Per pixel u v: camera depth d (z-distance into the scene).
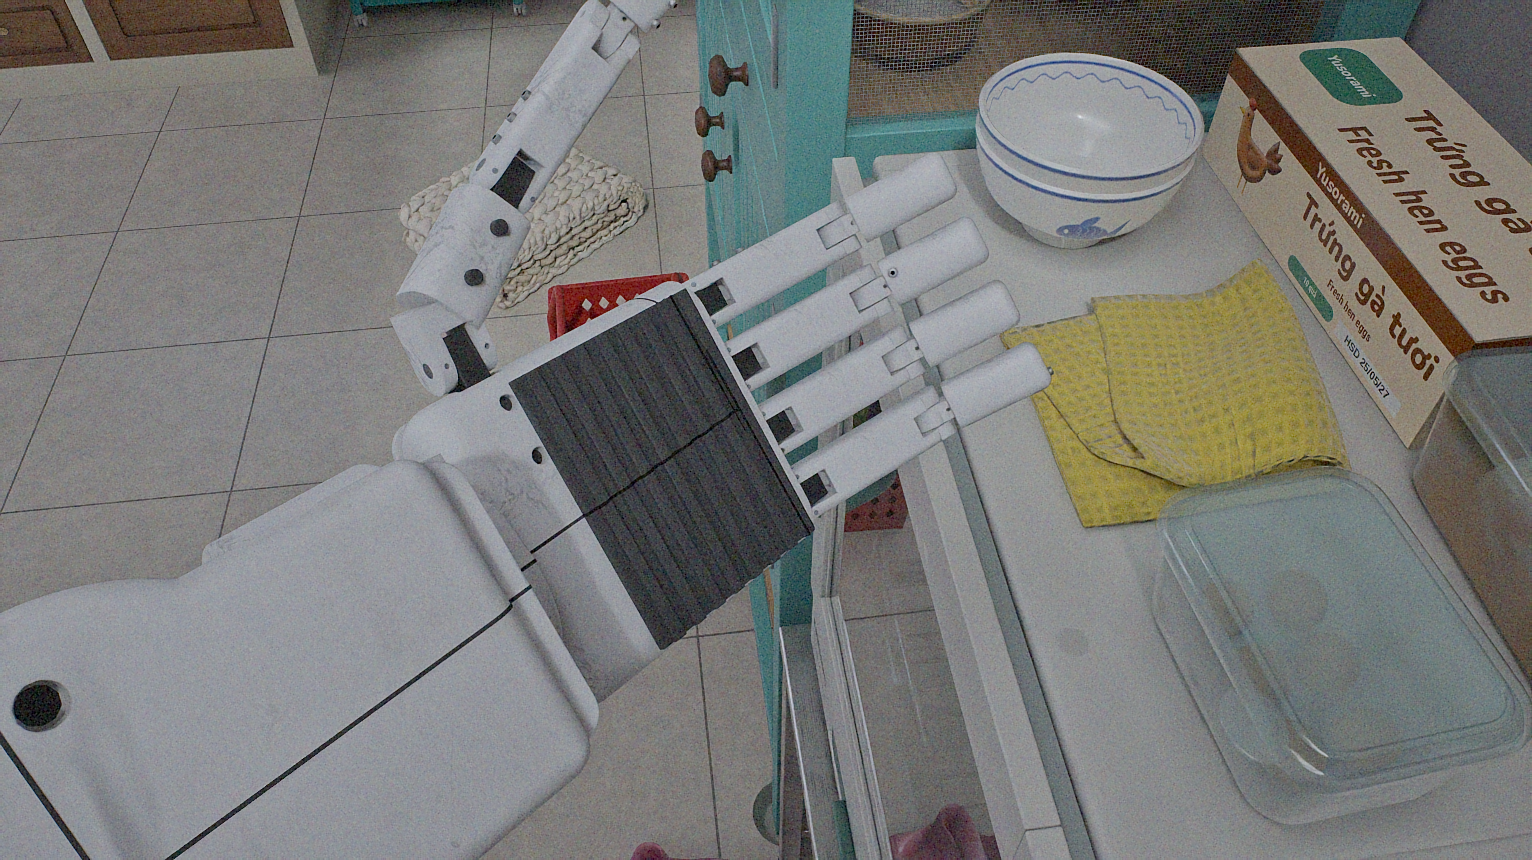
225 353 2.215
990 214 0.633
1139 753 0.415
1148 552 0.476
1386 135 0.564
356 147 2.694
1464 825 0.395
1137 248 0.613
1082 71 0.617
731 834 1.567
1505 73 0.654
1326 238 0.559
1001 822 0.429
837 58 0.680
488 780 0.190
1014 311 0.312
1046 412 0.521
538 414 0.255
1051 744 0.423
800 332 0.310
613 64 0.273
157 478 1.999
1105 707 0.427
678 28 3.077
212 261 2.407
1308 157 0.566
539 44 3.020
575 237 2.355
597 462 0.262
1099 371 0.534
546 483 0.255
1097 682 0.435
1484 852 0.389
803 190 0.750
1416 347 0.501
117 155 2.676
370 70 2.932
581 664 0.253
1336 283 0.554
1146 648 0.445
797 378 0.883
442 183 2.393
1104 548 0.478
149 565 1.872
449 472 0.204
